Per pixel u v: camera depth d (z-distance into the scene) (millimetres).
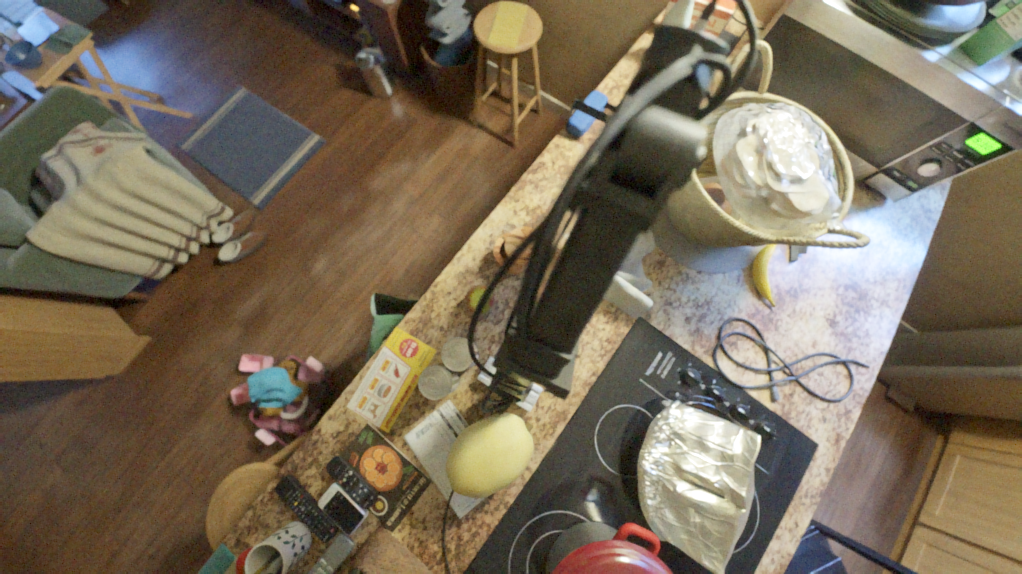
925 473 1510
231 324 1744
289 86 2123
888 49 627
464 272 840
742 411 721
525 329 281
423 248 1832
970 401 1317
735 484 593
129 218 1402
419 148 1988
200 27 2280
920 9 605
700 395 757
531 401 735
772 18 968
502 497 716
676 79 211
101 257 1386
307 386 1566
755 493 705
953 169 711
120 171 1292
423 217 1877
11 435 1613
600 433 741
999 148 626
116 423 1626
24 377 1302
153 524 1511
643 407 752
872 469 1527
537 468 726
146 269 1595
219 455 1586
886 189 843
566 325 293
